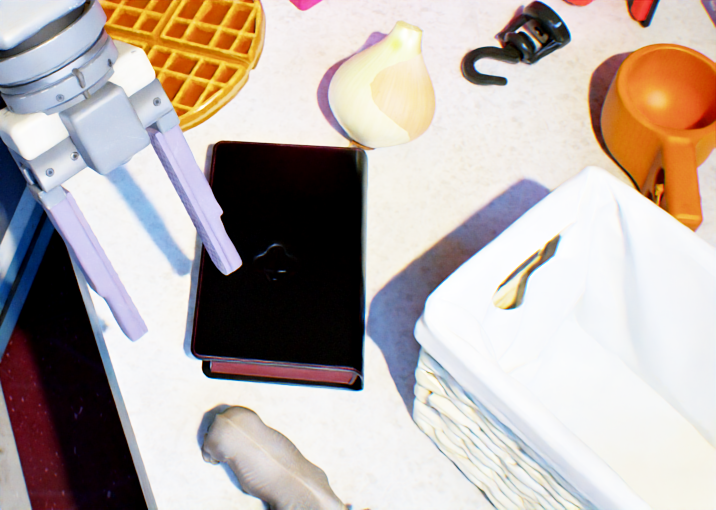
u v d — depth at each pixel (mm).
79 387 1683
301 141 904
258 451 705
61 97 578
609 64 923
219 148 869
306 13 981
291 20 977
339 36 963
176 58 905
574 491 624
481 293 670
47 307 1764
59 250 1821
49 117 589
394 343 799
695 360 692
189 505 746
